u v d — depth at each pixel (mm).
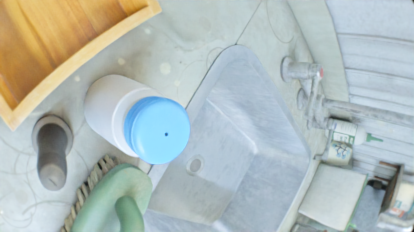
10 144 128
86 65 172
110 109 125
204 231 557
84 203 158
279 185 619
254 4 305
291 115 436
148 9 150
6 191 123
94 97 155
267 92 370
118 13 171
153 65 218
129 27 143
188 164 541
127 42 194
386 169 740
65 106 165
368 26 301
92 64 176
